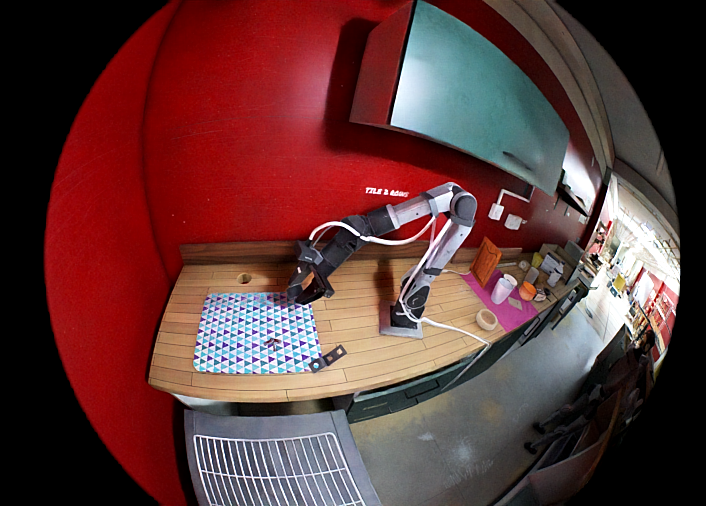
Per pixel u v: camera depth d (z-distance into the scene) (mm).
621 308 2921
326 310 667
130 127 238
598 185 1593
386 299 760
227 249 701
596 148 1092
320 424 425
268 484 234
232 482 197
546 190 627
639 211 1102
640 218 1219
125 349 274
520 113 395
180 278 602
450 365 947
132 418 155
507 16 292
